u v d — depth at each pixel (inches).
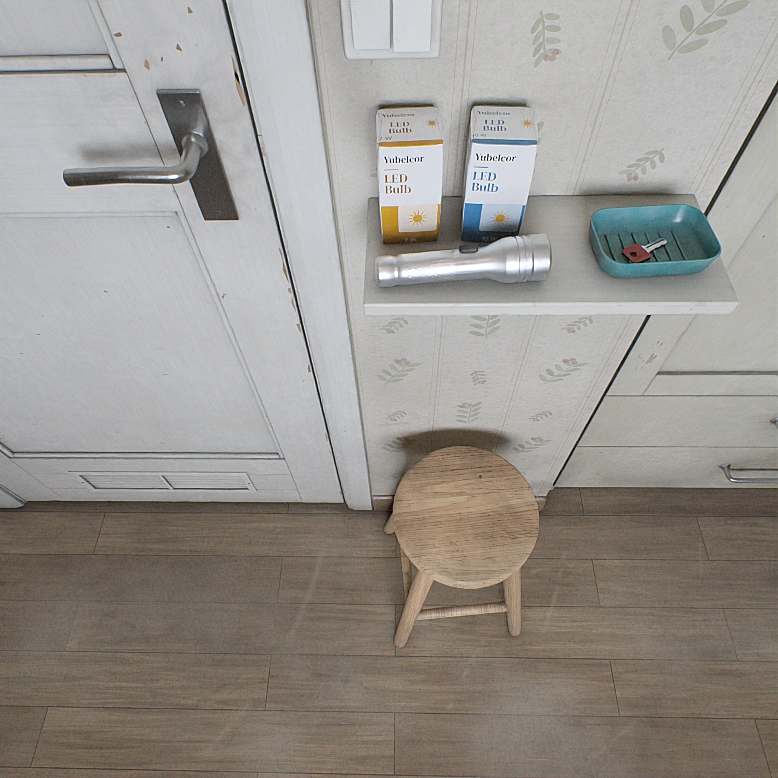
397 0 17.43
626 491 56.59
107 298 31.79
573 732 45.70
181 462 48.85
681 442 45.87
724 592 51.18
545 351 34.38
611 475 51.52
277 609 51.39
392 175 20.45
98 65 20.54
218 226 26.60
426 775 44.41
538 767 44.50
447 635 49.84
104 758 45.57
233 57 20.07
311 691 47.76
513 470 39.45
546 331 32.74
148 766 45.20
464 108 21.47
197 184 24.39
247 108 21.68
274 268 28.87
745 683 47.25
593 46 19.51
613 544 53.77
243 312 31.83
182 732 46.40
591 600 51.11
